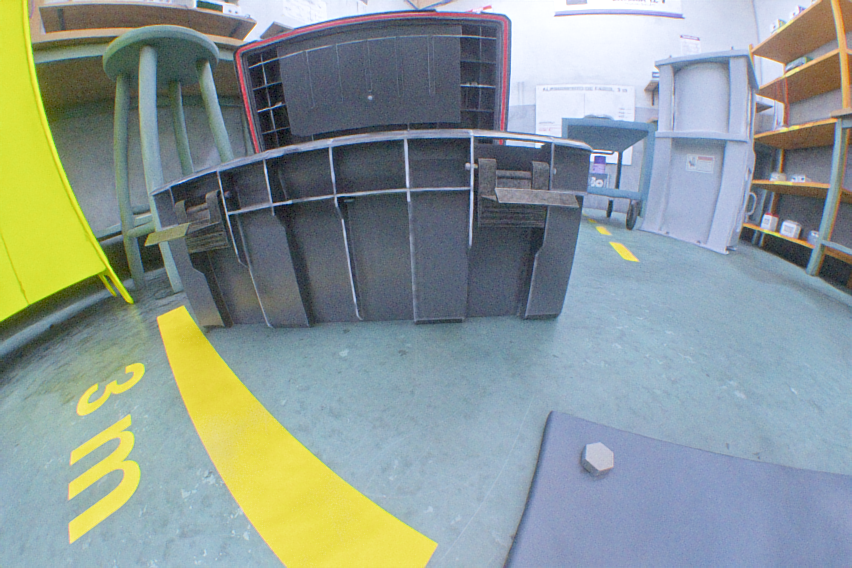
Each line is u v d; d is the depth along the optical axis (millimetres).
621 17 1054
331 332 245
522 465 111
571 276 360
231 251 224
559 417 125
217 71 675
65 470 65
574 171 176
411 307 254
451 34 253
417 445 129
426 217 196
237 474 105
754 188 979
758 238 1021
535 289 226
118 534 52
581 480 89
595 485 85
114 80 236
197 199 189
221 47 532
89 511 53
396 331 242
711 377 131
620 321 229
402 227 216
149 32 184
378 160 181
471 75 314
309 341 231
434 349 212
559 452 105
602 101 1583
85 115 425
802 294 229
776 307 203
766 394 93
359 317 248
